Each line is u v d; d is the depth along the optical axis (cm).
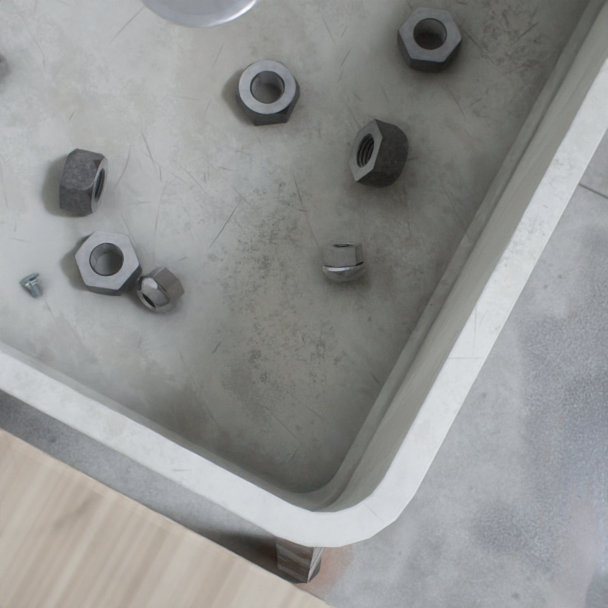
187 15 86.4
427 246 83.9
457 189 84.5
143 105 85.5
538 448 139.5
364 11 86.5
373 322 83.1
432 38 86.2
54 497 50.9
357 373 82.6
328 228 84.1
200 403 82.3
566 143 53.6
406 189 84.5
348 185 84.6
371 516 51.2
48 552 50.5
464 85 85.6
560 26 86.2
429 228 84.1
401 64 85.9
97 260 83.8
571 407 140.2
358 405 82.2
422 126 85.2
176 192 84.5
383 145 81.2
